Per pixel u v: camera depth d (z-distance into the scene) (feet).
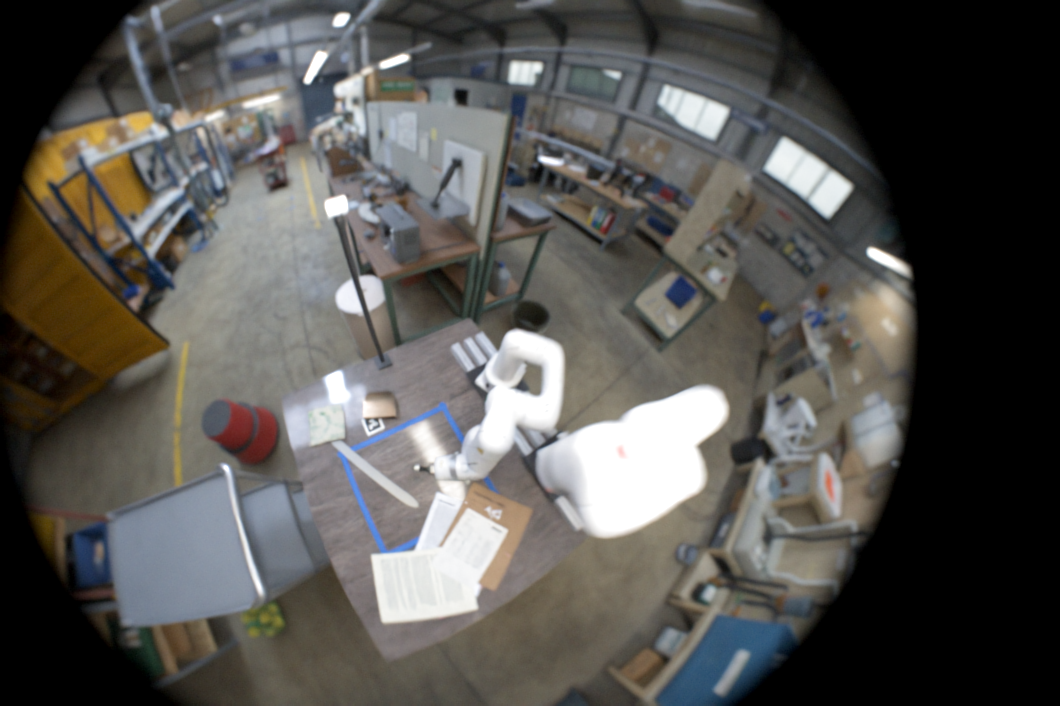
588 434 0.687
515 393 1.682
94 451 2.735
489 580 1.650
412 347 3.156
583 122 18.946
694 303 7.755
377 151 7.141
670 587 2.765
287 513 2.491
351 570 1.612
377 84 8.690
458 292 7.567
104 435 3.143
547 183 15.124
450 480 2.238
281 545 2.211
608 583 3.082
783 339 5.802
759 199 9.011
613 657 2.023
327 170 7.296
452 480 2.240
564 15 11.354
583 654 2.186
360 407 2.619
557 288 8.123
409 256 3.888
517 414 1.603
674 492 0.538
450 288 7.651
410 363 3.013
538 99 21.464
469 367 2.947
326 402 2.607
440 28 21.321
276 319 6.451
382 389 2.776
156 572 0.894
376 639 1.224
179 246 8.160
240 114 18.861
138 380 4.487
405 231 3.468
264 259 8.232
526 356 2.062
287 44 15.158
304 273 7.750
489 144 2.979
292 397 2.588
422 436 2.492
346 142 10.399
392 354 3.070
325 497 1.998
